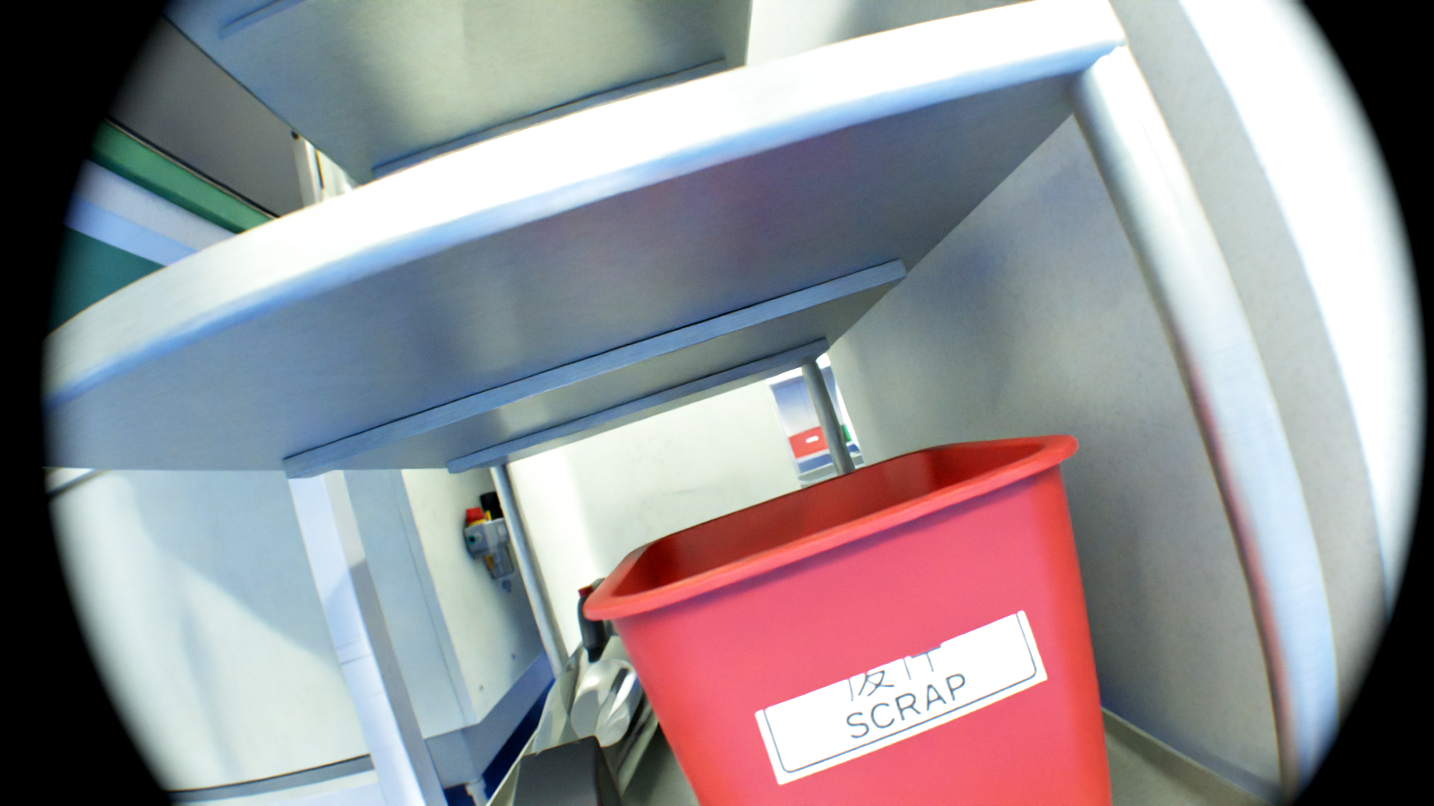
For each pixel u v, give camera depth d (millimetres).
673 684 201
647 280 249
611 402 546
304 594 846
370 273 163
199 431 233
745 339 457
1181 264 172
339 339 199
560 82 573
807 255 291
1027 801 205
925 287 480
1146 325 261
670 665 200
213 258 156
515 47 506
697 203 192
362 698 545
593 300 252
